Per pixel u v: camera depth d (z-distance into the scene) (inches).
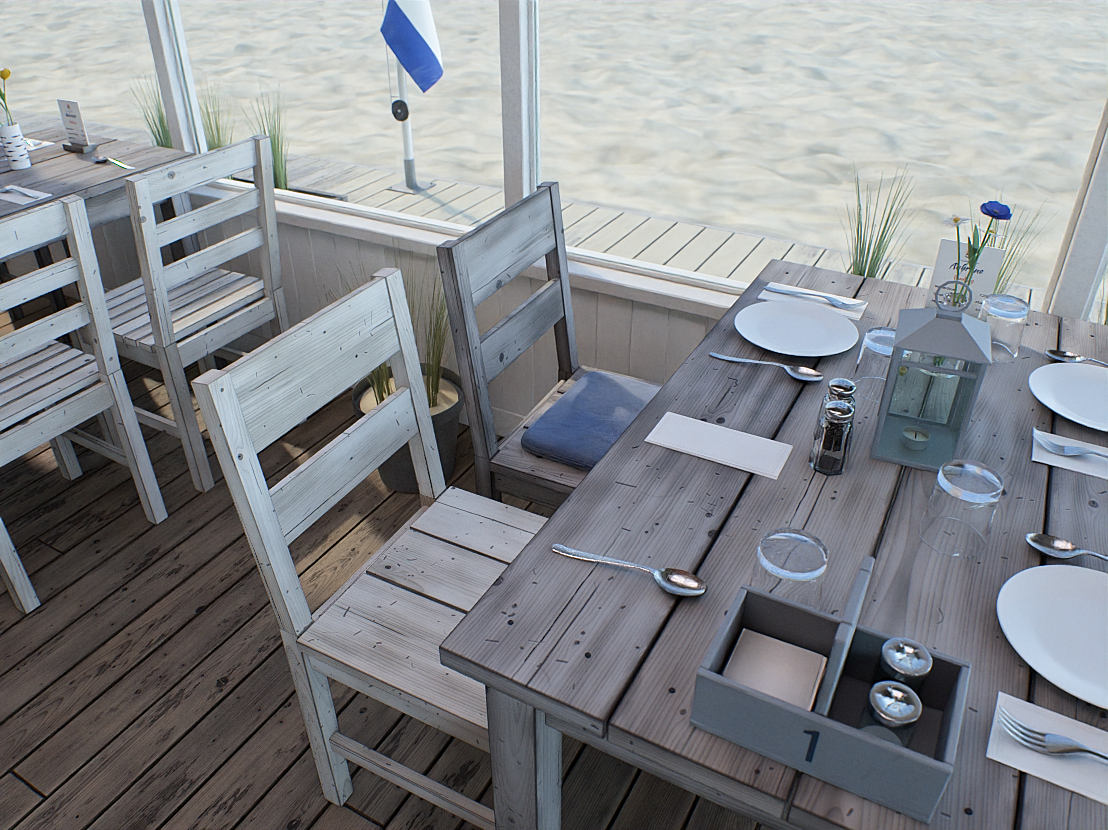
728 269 142.29
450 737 65.06
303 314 107.91
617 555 38.90
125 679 69.69
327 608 53.40
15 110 254.12
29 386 75.43
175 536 85.20
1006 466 44.46
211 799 60.39
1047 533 39.82
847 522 40.69
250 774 62.19
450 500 61.16
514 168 82.47
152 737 64.85
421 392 58.16
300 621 50.42
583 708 31.71
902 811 27.69
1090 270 61.49
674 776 34.14
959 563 38.17
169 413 104.91
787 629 32.76
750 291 63.43
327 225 96.72
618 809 60.13
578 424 67.38
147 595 78.04
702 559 38.86
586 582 37.43
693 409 49.46
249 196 84.97
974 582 37.11
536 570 38.09
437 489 61.56
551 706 32.38
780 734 28.82
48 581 79.54
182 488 91.94
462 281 58.93
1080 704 31.36
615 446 46.32
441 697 46.46
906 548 39.08
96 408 77.18
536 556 38.88
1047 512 41.31
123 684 69.24
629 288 80.68
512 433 70.13
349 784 60.19
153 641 73.27
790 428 47.66
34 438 72.45
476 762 63.17
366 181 184.97
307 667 51.89
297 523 49.23
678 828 58.52
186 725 65.84
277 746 64.29
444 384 92.01
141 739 64.67
